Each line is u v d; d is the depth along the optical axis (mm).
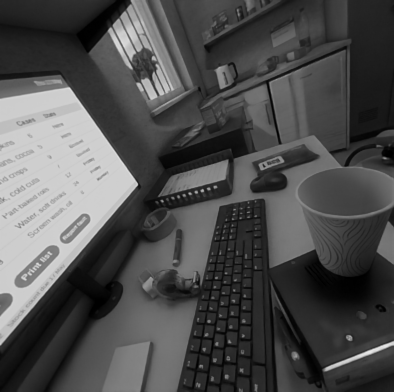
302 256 251
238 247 400
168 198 667
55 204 347
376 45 1371
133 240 610
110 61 777
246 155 813
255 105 1670
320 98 1542
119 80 803
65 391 326
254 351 250
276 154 681
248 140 972
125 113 792
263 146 1880
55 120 380
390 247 304
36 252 306
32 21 483
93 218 409
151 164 882
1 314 256
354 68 1470
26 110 337
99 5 550
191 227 558
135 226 703
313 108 1594
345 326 179
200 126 1055
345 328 178
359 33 1351
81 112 440
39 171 335
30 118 340
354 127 1714
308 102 1575
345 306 191
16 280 277
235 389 230
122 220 654
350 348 166
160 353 314
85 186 408
